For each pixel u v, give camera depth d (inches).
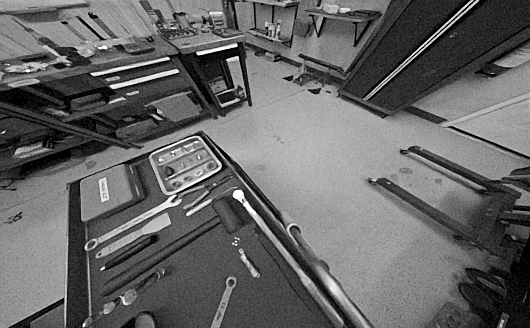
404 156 49.53
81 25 32.23
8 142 42.55
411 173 45.48
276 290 9.33
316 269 5.93
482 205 39.04
